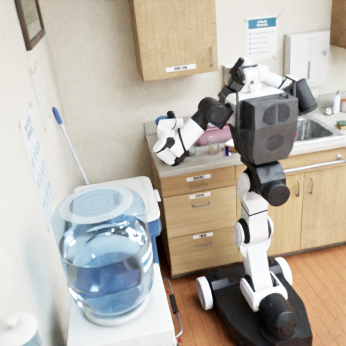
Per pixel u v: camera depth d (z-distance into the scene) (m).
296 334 2.089
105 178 2.992
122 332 1.183
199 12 2.289
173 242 2.610
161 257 3.066
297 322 2.181
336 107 2.861
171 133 1.979
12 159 1.209
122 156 2.940
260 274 2.247
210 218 2.579
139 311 1.230
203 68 2.430
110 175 2.988
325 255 2.898
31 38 1.822
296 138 2.915
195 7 2.274
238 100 1.716
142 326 1.196
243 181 1.968
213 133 2.575
